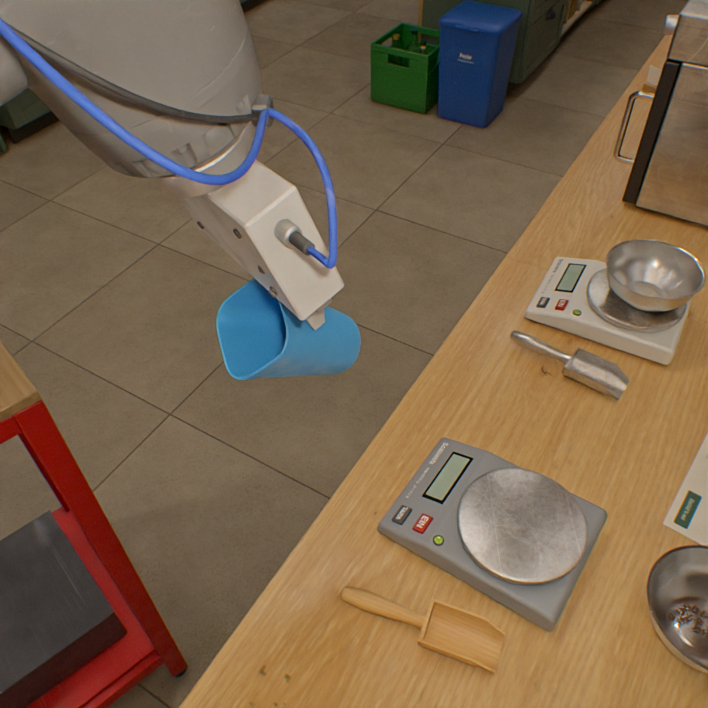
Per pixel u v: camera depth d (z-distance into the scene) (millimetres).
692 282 834
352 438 1886
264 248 348
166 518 1722
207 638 1507
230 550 1656
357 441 1879
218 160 347
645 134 980
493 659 595
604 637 608
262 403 1981
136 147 240
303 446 1870
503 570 606
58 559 1375
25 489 1790
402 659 598
